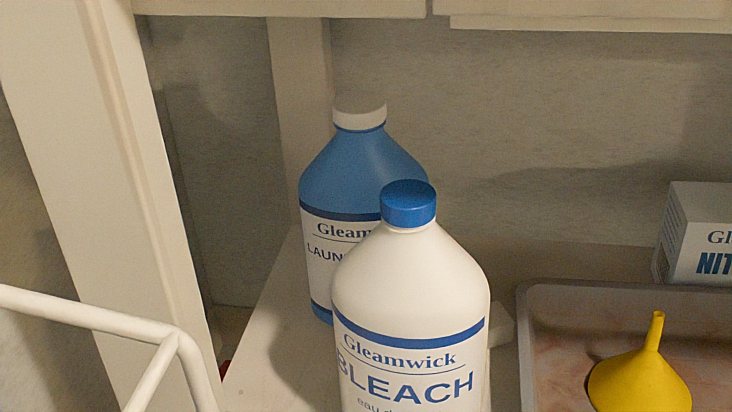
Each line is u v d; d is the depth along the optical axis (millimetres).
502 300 776
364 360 532
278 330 754
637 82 792
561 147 854
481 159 883
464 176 902
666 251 747
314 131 832
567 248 846
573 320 723
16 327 646
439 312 493
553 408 647
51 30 334
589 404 649
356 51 830
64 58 342
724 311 696
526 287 710
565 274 807
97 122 360
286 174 875
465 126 861
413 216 478
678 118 808
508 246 855
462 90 834
